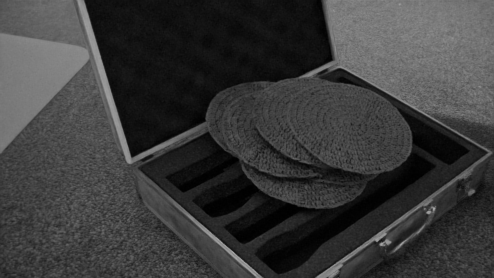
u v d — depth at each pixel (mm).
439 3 1447
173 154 949
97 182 988
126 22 897
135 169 924
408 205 873
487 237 905
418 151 959
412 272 858
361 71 1226
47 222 923
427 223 886
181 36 958
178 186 938
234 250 810
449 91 1180
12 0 1452
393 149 909
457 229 917
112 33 895
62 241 895
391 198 883
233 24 1004
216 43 995
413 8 1425
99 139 1067
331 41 1119
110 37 892
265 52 1054
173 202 874
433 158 947
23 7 1424
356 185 896
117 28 897
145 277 850
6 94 1165
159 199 904
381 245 823
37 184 983
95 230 912
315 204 862
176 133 976
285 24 1068
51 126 1093
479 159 943
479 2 1457
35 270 854
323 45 1121
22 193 968
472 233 911
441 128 1001
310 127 909
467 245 894
